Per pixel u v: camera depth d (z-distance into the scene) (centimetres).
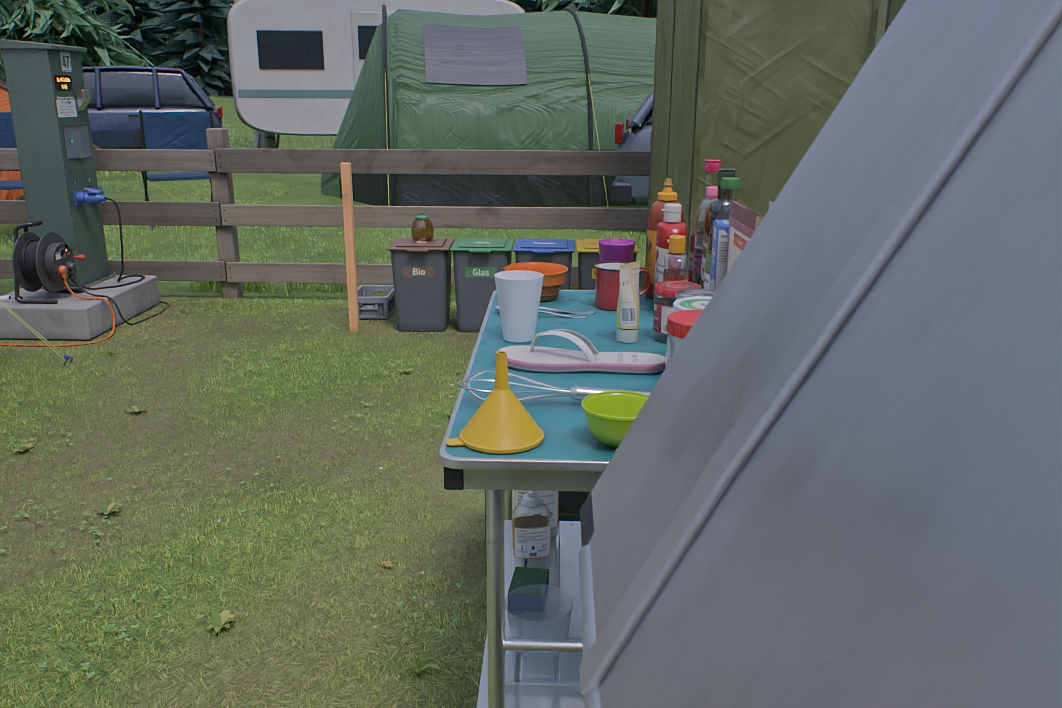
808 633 21.3
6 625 192.6
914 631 17.9
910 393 22.6
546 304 172.0
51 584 208.7
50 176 431.8
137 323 442.8
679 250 156.7
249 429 304.9
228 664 179.9
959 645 16.5
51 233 417.8
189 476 267.5
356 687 173.1
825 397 26.9
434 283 421.6
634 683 29.6
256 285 514.6
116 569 215.4
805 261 34.5
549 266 180.9
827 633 20.6
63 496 254.0
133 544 227.3
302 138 2175.2
